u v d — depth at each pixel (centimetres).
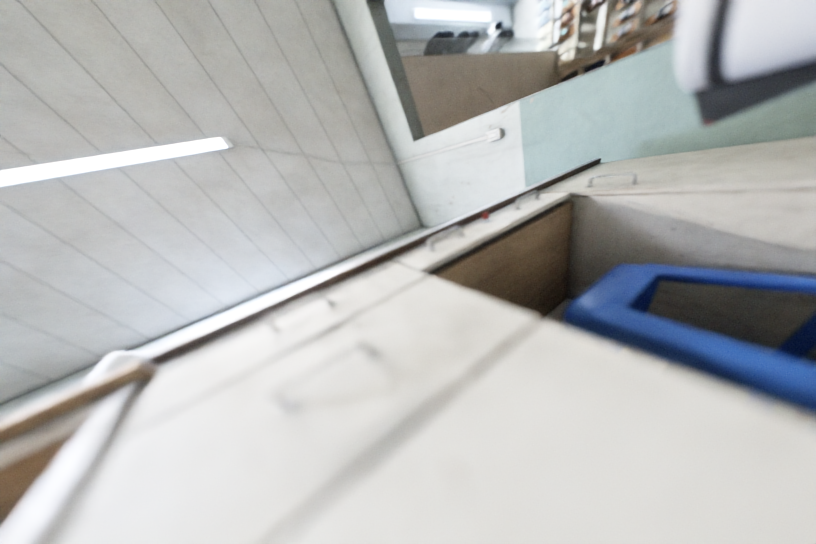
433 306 31.8
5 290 120.2
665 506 11.6
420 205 231.2
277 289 190.5
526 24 287.3
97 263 134.4
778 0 21.7
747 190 43.2
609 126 91.9
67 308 134.0
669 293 64.2
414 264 46.5
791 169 43.5
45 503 20.9
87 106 114.7
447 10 246.7
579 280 83.3
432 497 14.0
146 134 127.8
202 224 153.8
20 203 113.8
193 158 141.0
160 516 16.7
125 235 136.6
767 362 26.0
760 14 22.8
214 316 171.6
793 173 41.7
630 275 47.5
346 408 20.9
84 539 16.5
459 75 212.1
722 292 55.5
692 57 27.7
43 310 129.4
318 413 21.1
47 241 122.1
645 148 88.4
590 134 97.8
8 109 103.9
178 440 22.2
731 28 24.4
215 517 15.8
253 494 16.5
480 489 13.8
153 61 120.8
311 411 21.5
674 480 12.3
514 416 16.9
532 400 17.6
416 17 231.7
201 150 139.6
